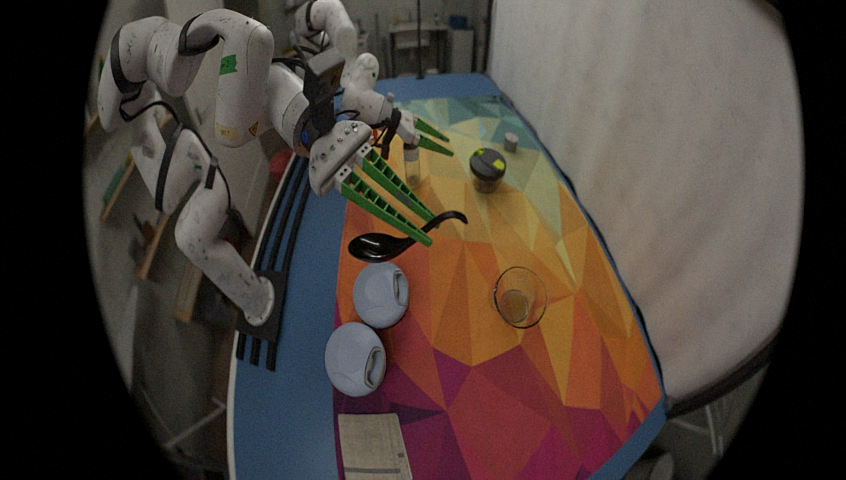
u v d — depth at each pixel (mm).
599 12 475
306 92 188
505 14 1112
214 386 444
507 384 341
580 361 345
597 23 497
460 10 2960
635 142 435
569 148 753
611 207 547
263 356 306
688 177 254
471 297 486
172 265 461
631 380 264
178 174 165
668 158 319
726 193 141
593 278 490
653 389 214
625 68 424
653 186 373
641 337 331
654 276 348
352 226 615
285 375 297
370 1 2586
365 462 209
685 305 222
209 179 238
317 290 466
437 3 2834
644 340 322
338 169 234
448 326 438
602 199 587
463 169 803
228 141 168
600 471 136
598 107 579
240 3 1780
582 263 528
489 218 652
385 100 509
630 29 373
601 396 269
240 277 297
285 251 506
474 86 1355
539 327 422
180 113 638
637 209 433
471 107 1145
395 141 917
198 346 483
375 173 257
